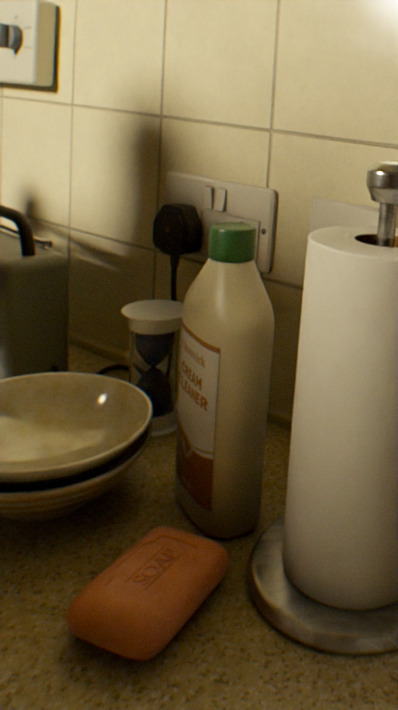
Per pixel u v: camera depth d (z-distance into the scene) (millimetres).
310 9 576
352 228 426
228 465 437
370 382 358
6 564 397
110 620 336
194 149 657
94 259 745
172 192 667
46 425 513
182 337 470
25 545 415
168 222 637
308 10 577
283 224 612
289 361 622
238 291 435
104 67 710
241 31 615
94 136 727
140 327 564
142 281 710
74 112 740
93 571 400
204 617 375
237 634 365
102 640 334
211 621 373
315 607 379
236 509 445
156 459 540
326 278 362
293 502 394
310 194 594
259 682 334
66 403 530
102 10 704
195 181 651
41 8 716
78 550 417
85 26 719
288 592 389
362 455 364
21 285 589
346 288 354
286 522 406
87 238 748
